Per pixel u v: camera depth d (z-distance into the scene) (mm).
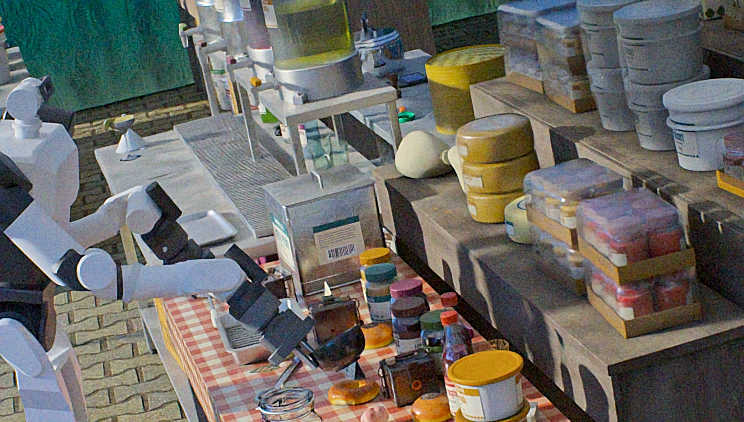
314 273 4291
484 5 11218
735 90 3511
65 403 3689
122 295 3424
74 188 3669
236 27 5435
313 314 3925
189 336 4172
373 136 7577
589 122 4049
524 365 4833
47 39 10543
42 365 3642
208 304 4376
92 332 6654
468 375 3155
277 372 3839
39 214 3376
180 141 5981
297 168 4656
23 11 10469
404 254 4663
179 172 5566
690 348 3107
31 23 10495
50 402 3692
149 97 10769
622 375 3104
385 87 4710
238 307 3449
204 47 5505
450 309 4018
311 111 4619
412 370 3511
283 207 4239
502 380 3122
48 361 3648
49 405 3699
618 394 3090
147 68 10756
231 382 3832
